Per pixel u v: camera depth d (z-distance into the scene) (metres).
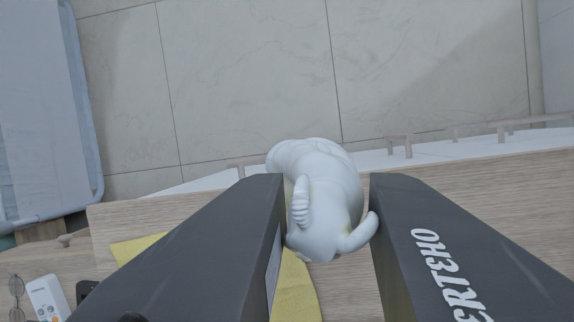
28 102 0.919
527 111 0.968
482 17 0.960
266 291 0.079
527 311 0.052
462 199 0.310
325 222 0.086
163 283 0.065
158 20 1.095
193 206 0.348
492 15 0.956
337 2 1.012
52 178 0.929
